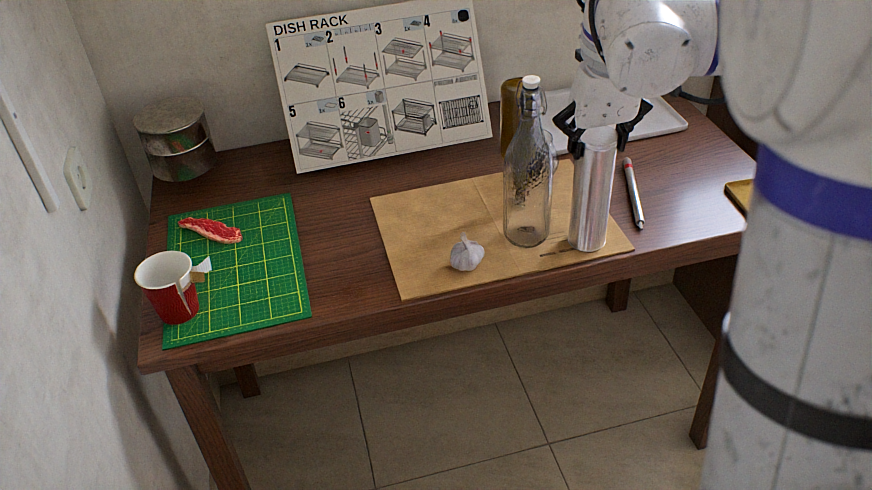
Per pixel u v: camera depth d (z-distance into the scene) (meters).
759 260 0.368
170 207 1.448
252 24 1.454
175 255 1.188
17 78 1.021
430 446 1.857
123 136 1.532
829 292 0.336
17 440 0.798
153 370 1.147
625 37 0.810
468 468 1.802
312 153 1.481
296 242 1.336
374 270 1.269
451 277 1.238
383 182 1.472
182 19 1.414
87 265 1.156
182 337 1.168
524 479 1.770
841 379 0.351
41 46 1.153
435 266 1.262
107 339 1.180
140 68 1.452
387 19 1.462
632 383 1.973
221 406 1.993
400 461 1.828
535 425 1.888
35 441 0.842
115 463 1.097
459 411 1.935
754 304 0.378
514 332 2.140
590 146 1.133
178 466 1.462
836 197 0.318
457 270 1.251
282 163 1.547
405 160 1.529
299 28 1.433
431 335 2.137
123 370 1.231
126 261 1.390
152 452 1.301
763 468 0.401
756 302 0.376
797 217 0.337
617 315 2.169
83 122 1.296
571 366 2.030
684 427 1.857
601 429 1.868
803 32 0.278
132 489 1.150
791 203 0.339
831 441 0.366
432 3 1.473
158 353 1.148
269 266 1.289
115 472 1.089
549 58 1.672
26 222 0.948
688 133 1.546
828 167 0.317
